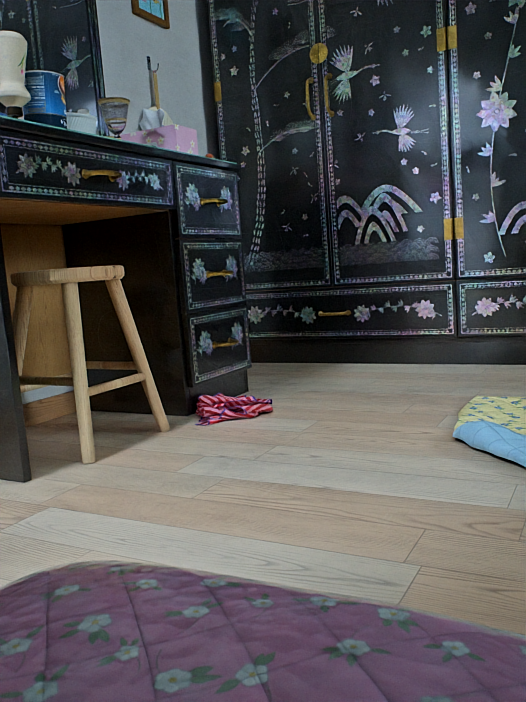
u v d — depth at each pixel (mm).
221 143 2543
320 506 1045
